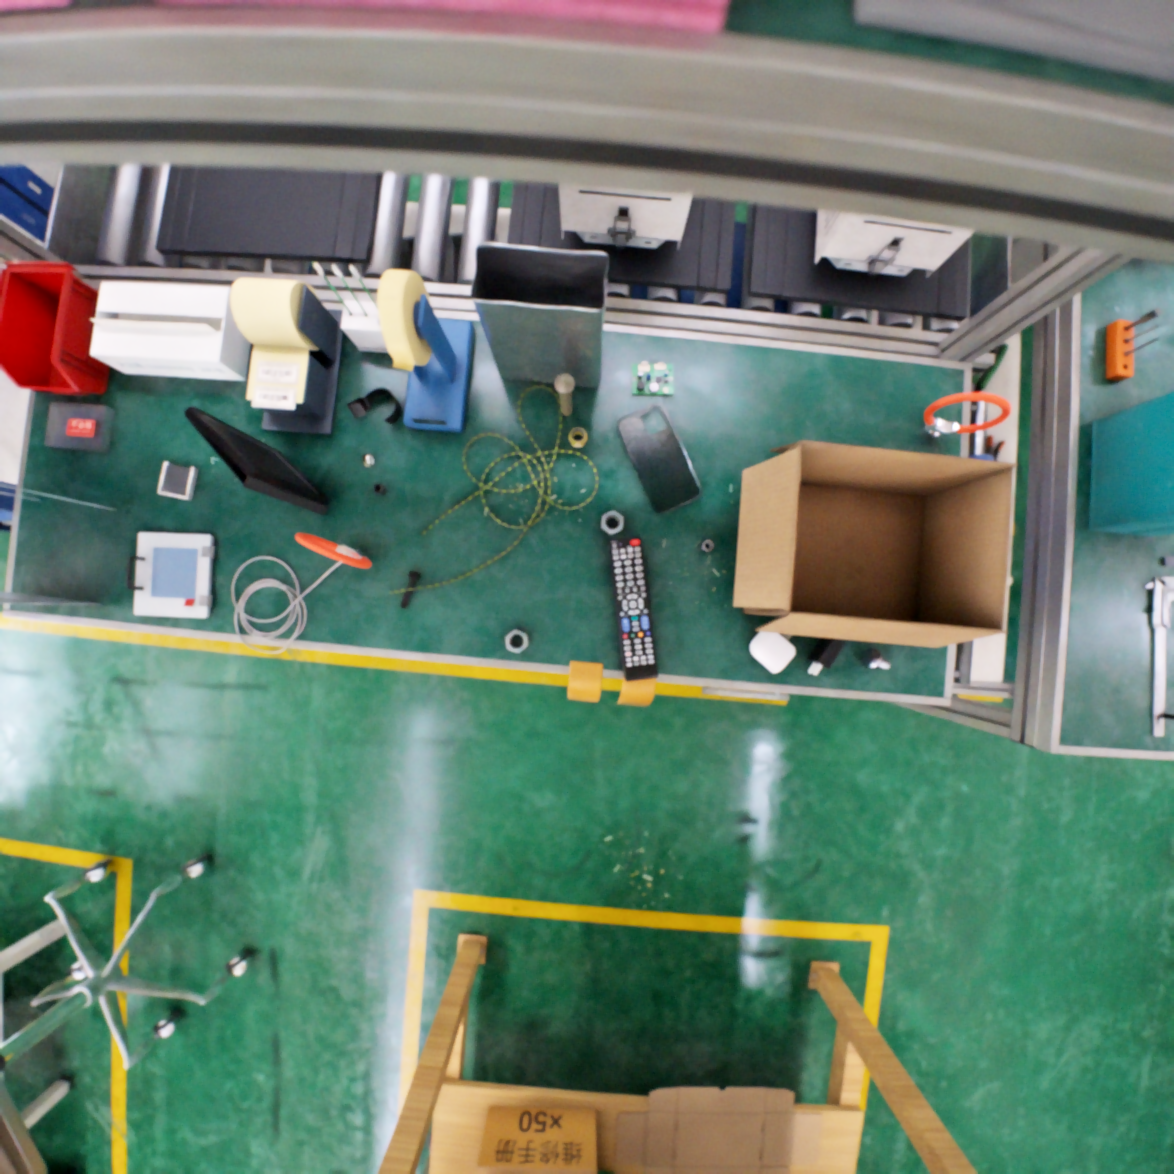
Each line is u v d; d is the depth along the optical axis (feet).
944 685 2.018
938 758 4.488
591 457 2.038
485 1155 3.329
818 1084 4.415
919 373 2.048
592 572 2.027
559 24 0.530
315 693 4.496
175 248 2.052
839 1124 3.708
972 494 1.752
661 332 2.051
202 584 1.999
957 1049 4.423
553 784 4.480
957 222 0.715
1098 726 1.884
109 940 4.438
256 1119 4.400
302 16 0.530
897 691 2.017
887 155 0.624
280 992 4.431
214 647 4.503
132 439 2.038
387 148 0.683
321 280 2.105
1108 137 0.553
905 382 2.047
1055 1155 4.394
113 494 2.033
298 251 2.051
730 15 0.531
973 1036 4.425
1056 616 1.917
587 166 0.691
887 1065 3.372
